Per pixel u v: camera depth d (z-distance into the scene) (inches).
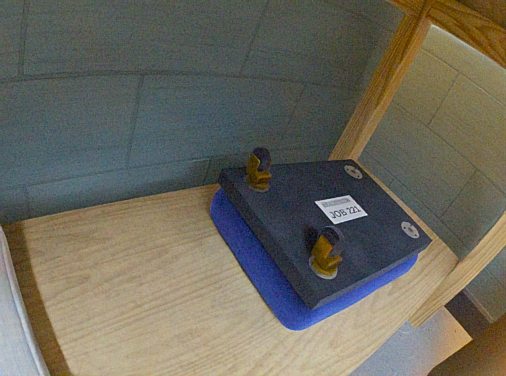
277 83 28.00
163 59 20.23
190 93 23.58
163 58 20.18
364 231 20.18
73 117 19.09
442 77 33.01
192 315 16.65
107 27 16.36
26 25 13.17
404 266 21.62
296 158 38.31
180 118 24.70
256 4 20.93
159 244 19.43
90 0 14.52
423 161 37.31
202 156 29.10
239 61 23.99
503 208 30.19
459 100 32.09
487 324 32.24
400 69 29.78
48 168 20.31
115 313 15.12
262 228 17.66
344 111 37.27
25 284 14.09
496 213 30.95
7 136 16.72
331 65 30.22
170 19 18.37
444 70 32.58
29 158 18.80
